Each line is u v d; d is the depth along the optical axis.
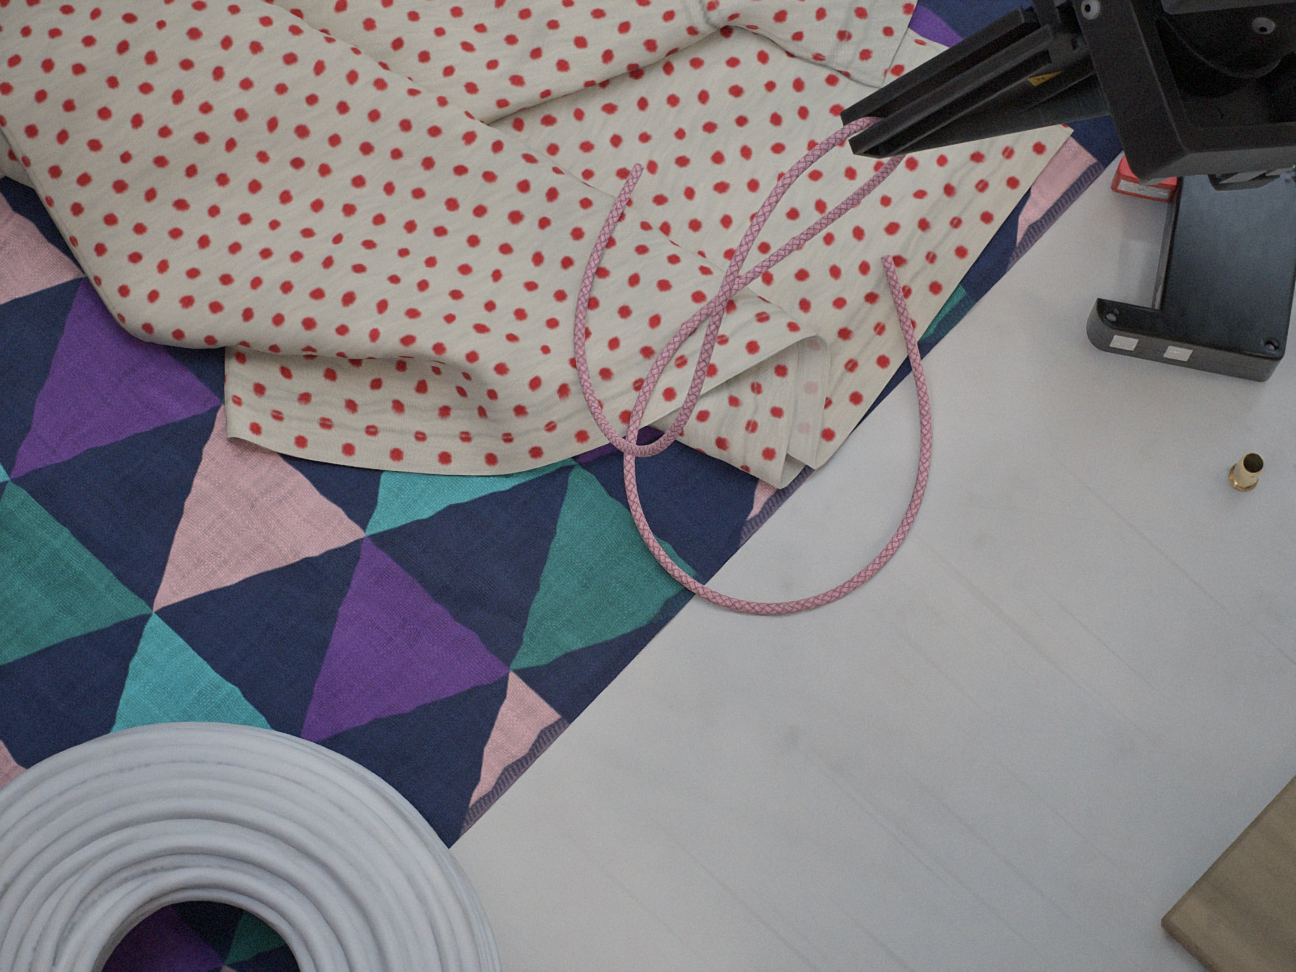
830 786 1.031
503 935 1.018
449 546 1.048
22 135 1.046
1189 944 1.011
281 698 1.035
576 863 1.024
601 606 1.044
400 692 1.036
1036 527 1.053
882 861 1.025
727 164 1.080
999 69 0.914
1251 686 1.041
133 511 1.050
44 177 1.052
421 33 1.079
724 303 0.940
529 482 1.054
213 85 1.056
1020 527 1.053
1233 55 0.894
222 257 1.053
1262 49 0.891
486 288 1.050
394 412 1.056
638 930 1.019
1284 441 1.062
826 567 1.049
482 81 1.075
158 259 1.056
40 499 1.051
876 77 1.087
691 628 1.043
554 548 1.048
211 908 1.017
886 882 1.024
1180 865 1.026
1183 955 1.019
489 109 1.074
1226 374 1.065
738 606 1.042
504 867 1.023
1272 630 1.046
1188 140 0.878
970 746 1.035
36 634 1.039
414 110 1.062
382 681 1.037
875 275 1.071
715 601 1.042
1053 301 1.073
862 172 1.080
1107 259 1.077
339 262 1.049
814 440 1.051
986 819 1.029
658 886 1.022
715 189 1.078
